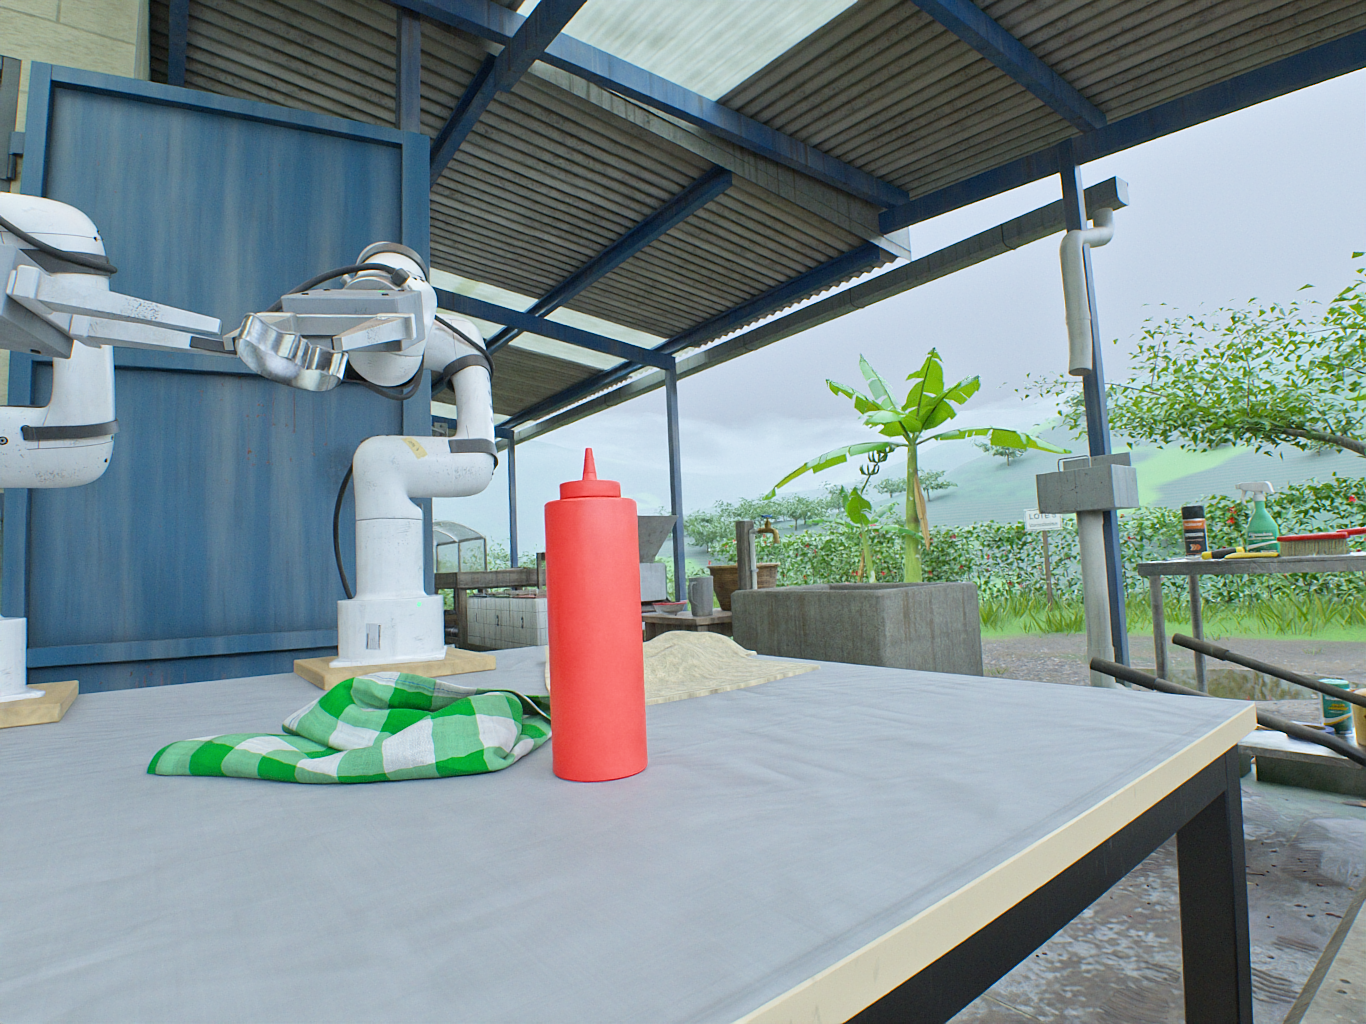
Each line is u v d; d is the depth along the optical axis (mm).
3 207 592
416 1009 182
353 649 816
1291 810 2031
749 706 568
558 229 3514
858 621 2272
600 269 3689
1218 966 458
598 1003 183
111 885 262
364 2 2140
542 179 3070
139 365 1536
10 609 1394
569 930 223
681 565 4794
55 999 186
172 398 1583
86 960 207
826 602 2383
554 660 395
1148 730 426
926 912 226
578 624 387
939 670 2365
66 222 617
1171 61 2355
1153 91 2536
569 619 389
